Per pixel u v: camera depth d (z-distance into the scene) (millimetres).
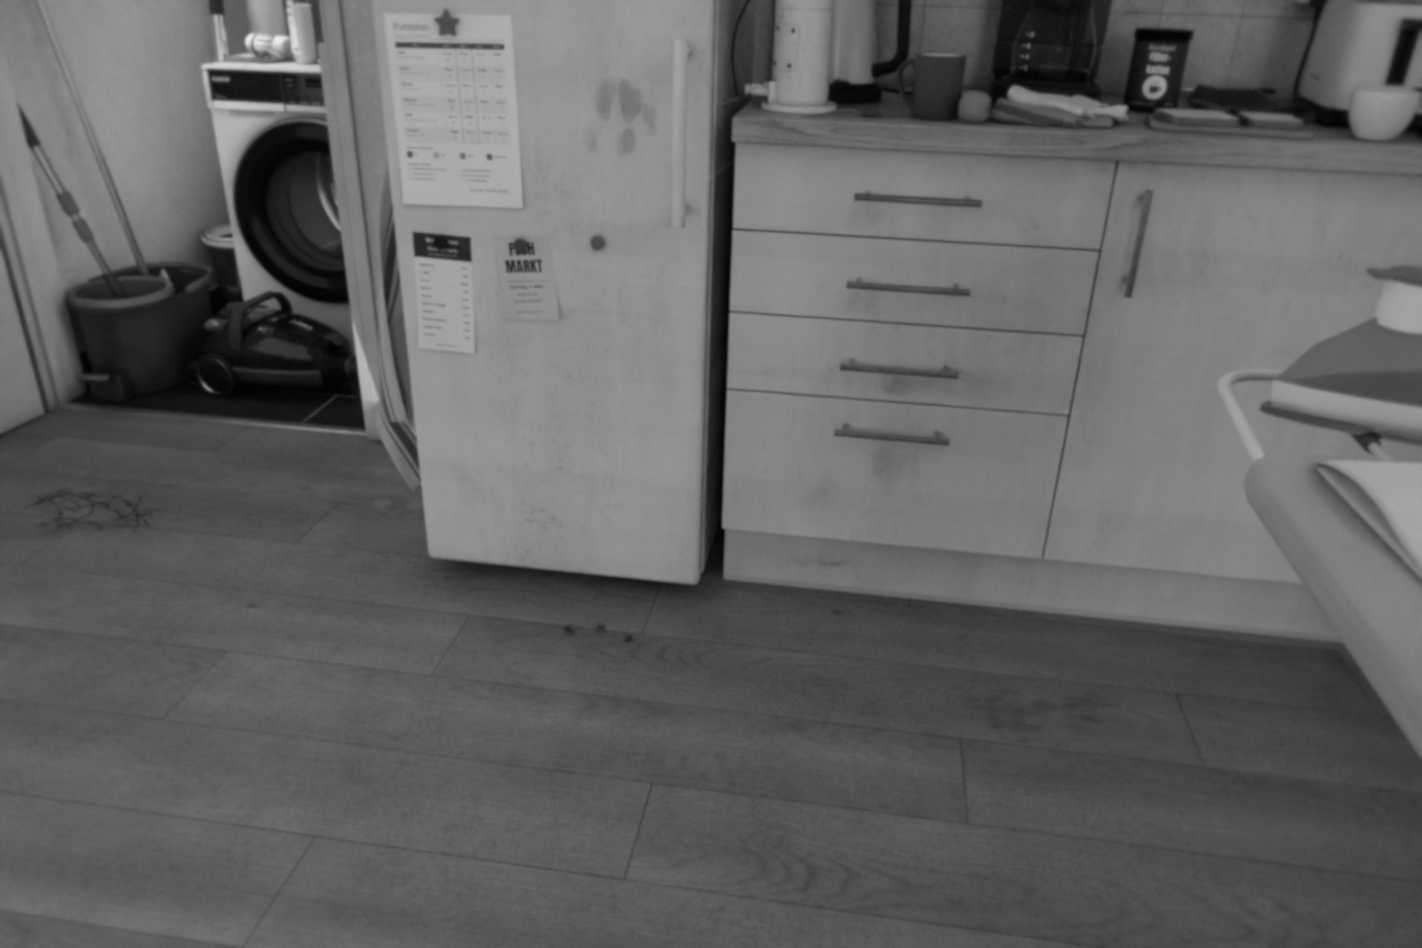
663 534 2008
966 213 1712
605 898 1413
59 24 2824
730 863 1473
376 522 2334
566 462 1974
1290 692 1859
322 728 1709
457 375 1931
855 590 2117
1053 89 1802
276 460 2607
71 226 2932
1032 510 1916
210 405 2912
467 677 1840
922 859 1489
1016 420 1848
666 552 2024
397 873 1443
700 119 1672
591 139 1712
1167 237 1680
